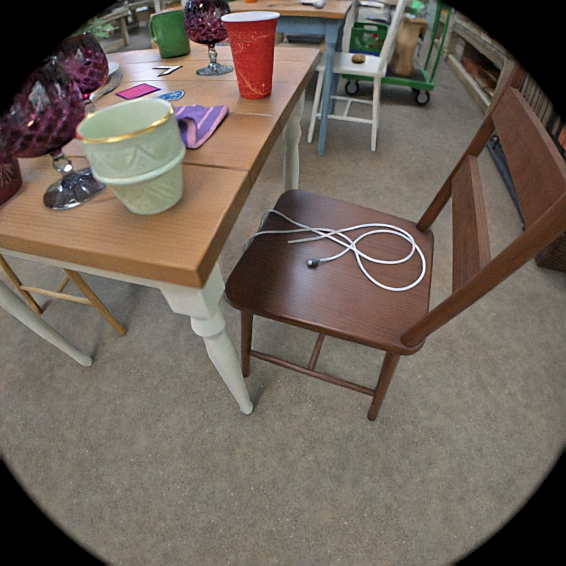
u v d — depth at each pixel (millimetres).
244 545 645
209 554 630
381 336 496
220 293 362
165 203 249
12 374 901
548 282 1128
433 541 631
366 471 748
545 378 878
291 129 720
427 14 4865
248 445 793
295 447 790
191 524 672
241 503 705
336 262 599
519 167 306
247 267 593
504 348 954
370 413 792
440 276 1151
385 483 727
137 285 1136
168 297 324
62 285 920
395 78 2107
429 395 868
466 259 372
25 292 947
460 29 2649
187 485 729
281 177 1573
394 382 897
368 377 908
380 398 696
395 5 4498
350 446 788
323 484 731
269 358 763
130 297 1101
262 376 914
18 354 948
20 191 288
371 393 706
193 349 971
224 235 260
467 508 672
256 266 594
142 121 243
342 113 2097
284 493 720
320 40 2295
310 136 1783
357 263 597
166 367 932
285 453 780
